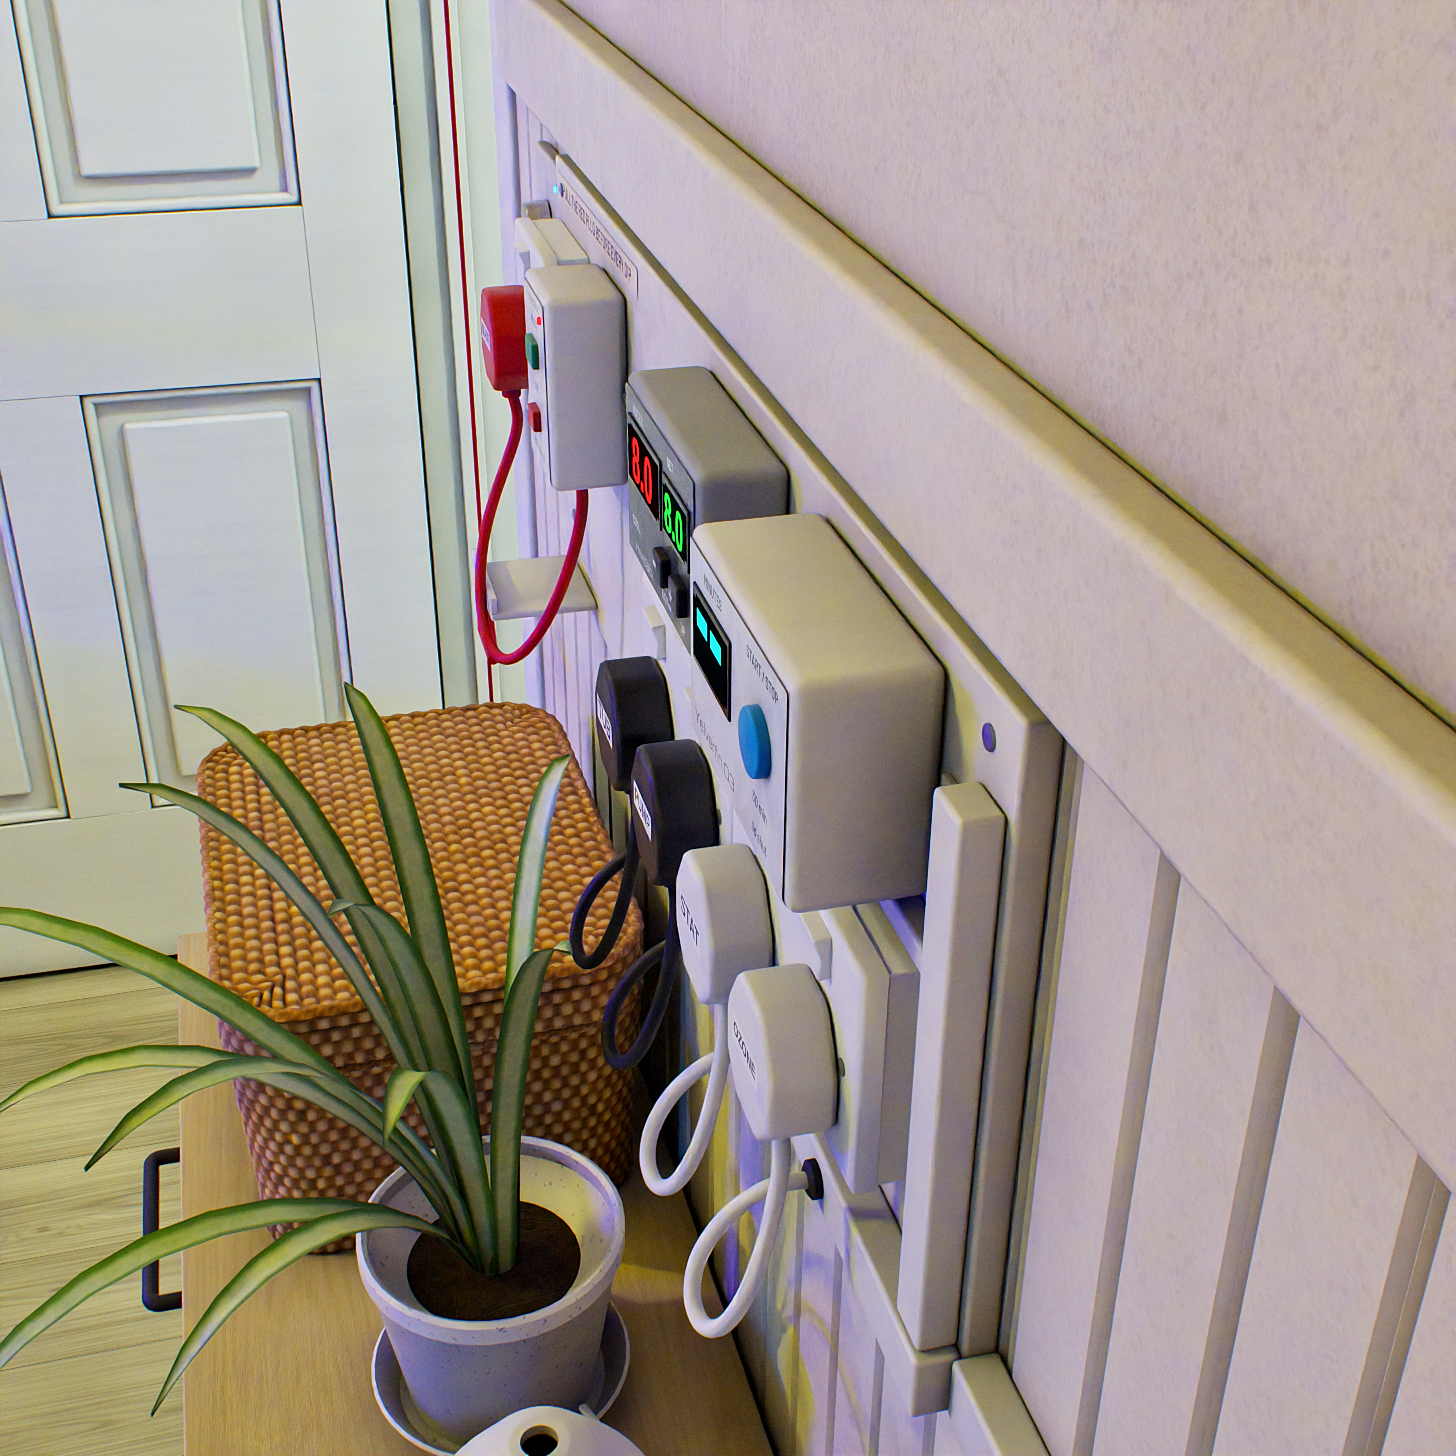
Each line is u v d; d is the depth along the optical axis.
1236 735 0.360
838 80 0.603
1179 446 0.410
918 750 0.520
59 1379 1.886
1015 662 0.465
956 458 0.487
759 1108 0.583
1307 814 0.338
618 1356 0.947
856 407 0.563
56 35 1.935
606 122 0.873
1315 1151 0.374
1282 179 0.357
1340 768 0.326
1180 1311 0.446
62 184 2.007
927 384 0.501
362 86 2.020
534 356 0.899
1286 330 0.362
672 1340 0.977
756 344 0.664
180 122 1.997
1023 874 0.488
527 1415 0.728
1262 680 0.348
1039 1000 0.510
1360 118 0.330
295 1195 1.003
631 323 0.874
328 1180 0.999
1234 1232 0.416
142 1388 1.876
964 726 0.506
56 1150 2.179
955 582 0.499
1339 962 0.334
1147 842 0.432
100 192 2.020
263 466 2.204
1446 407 0.316
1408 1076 0.317
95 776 2.344
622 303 0.877
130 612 2.261
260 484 2.214
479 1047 0.976
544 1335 0.859
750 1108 0.596
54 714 2.290
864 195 0.592
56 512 2.168
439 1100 0.793
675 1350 0.971
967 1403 0.564
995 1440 0.549
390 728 1.191
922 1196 0.550
